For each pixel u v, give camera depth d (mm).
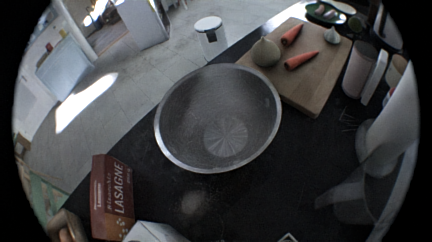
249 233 289
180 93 384
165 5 2983
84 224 350
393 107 188
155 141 438
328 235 243
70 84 2412
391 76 329
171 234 276
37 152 2041
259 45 413
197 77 385
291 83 409
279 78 424
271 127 321
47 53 1965
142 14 1939
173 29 2536
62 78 2230
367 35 477
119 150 450
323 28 499
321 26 540
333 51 436
